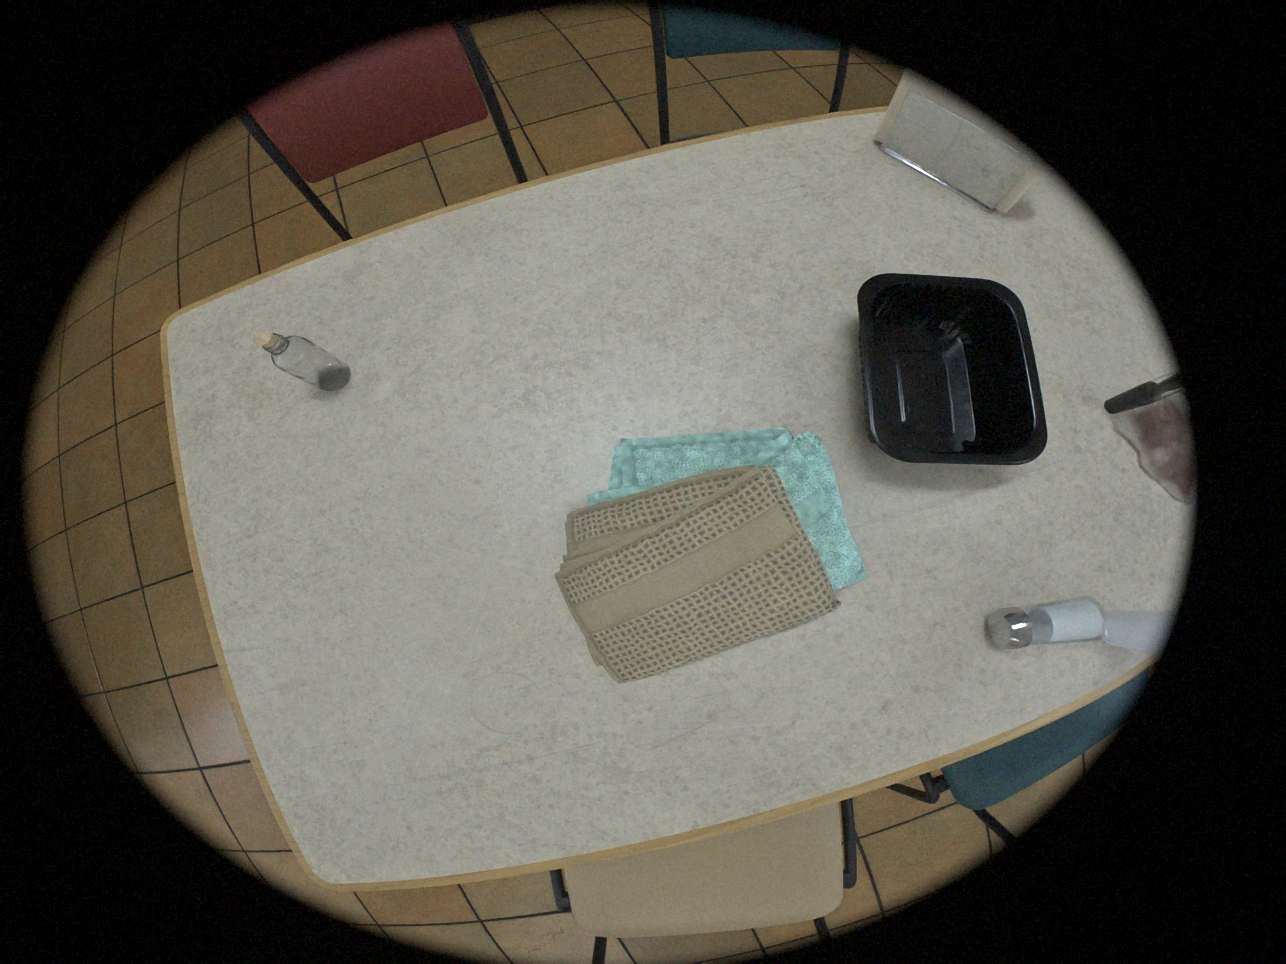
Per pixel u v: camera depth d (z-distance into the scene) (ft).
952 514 1.330
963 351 1.401
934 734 1.232
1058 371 1.370
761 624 1.195
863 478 1.369
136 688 3.966
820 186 1.542
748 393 1.438
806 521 1.245
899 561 1.322
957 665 1.259
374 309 1.594
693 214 1.558
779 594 1.177
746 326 1.474
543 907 3.385
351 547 1.458
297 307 1.625
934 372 1.397
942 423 1.373
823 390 1.421
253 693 1.406
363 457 1.504
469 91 2.133
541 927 3.349
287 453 1.530
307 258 1.663
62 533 4.322
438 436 1.495
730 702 1.296
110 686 3.993
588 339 1.509
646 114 4.550
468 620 1.392
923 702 1.251
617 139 4.516
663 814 1.257
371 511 1.472
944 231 1.479
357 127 2.124
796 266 1.496
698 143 1.612
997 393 1.291
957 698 1.243
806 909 1.994
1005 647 1.187
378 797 1.323
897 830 3.282
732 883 2.061
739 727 1.283
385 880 1.274
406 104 2.095
